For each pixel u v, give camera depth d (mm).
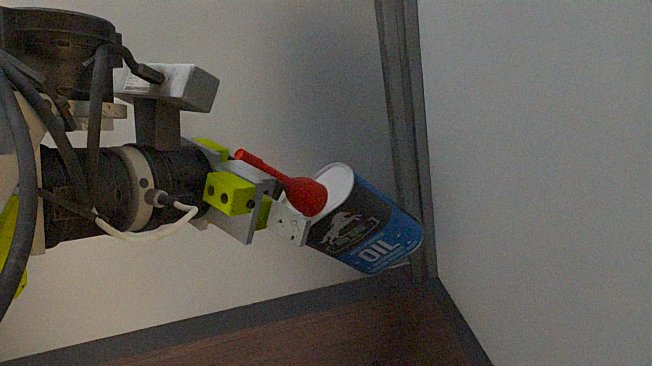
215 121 597
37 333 681
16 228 161
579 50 277
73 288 661
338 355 592
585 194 300
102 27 275
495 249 463
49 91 239
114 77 347
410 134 610
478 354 558
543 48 312
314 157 637
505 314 473
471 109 449
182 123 592
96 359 662
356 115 622
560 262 348
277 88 593
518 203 394
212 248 668
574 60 283
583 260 318
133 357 651
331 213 473
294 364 591
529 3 317
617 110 256
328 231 496
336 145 634
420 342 589
